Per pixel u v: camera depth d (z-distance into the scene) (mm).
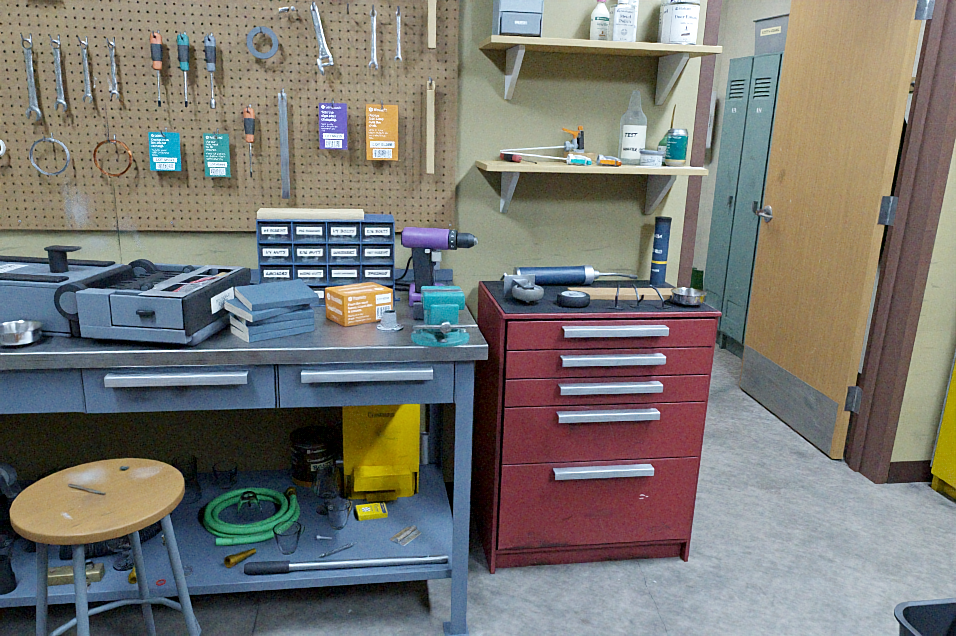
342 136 2312
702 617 2215
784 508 2862
